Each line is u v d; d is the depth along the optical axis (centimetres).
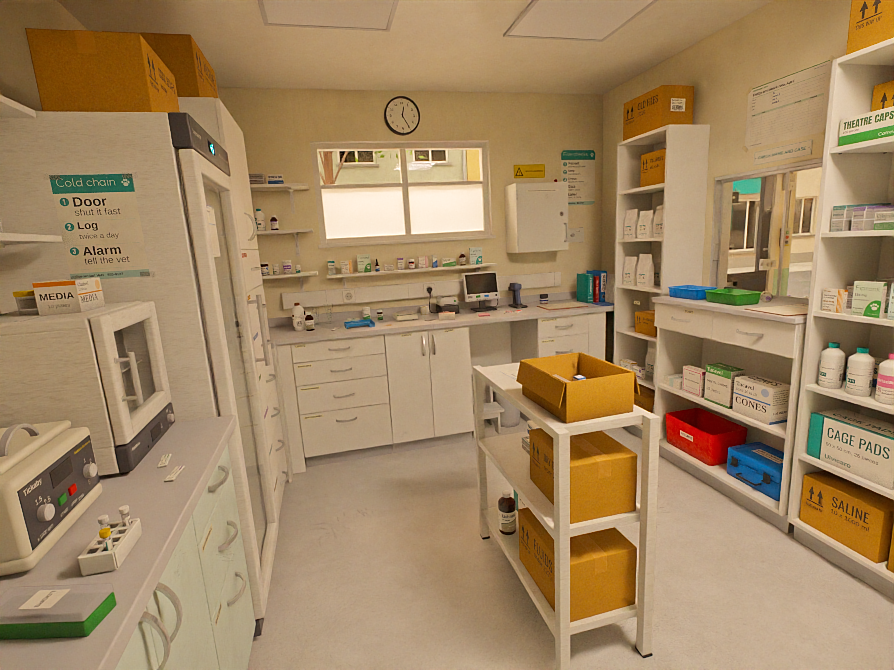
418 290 343.5
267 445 213.7
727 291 246.6
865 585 179.8
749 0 220.6
